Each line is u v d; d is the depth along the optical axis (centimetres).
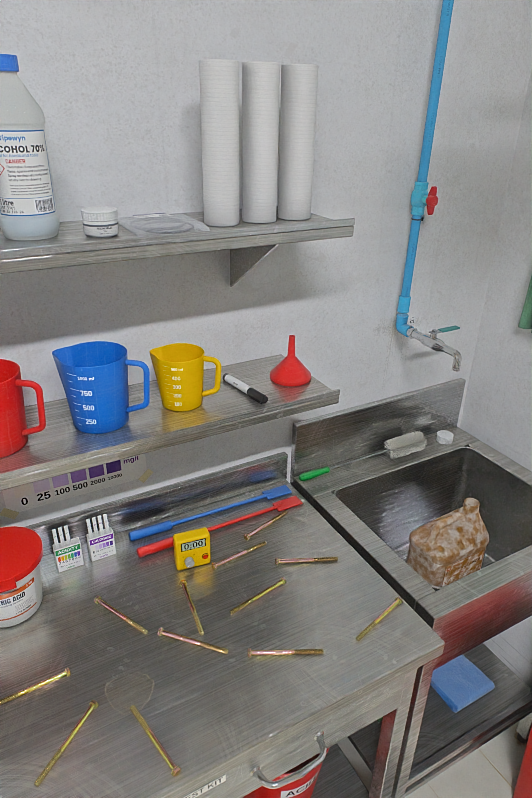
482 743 158.0
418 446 163.3
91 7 90.0
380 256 139.0
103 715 92.9
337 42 111.7
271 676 99.8
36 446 98.0
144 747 88.5
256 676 99.7
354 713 104.2
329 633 108.1
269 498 143.3
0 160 81.0
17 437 95.4
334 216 127.9
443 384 168.3
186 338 122.4
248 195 100.1
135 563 123.5
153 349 109.5
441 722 162.4
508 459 162.3
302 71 94.0
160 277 113.9
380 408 158.0
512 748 175.2
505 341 160.9
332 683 98.8
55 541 119.0
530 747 149.2
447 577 143.6
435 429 174.0
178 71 100.0
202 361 107.8
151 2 93.7
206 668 101.0
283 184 103.0
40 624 108.8
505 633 184.6
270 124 94.8
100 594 115.6
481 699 168.9
